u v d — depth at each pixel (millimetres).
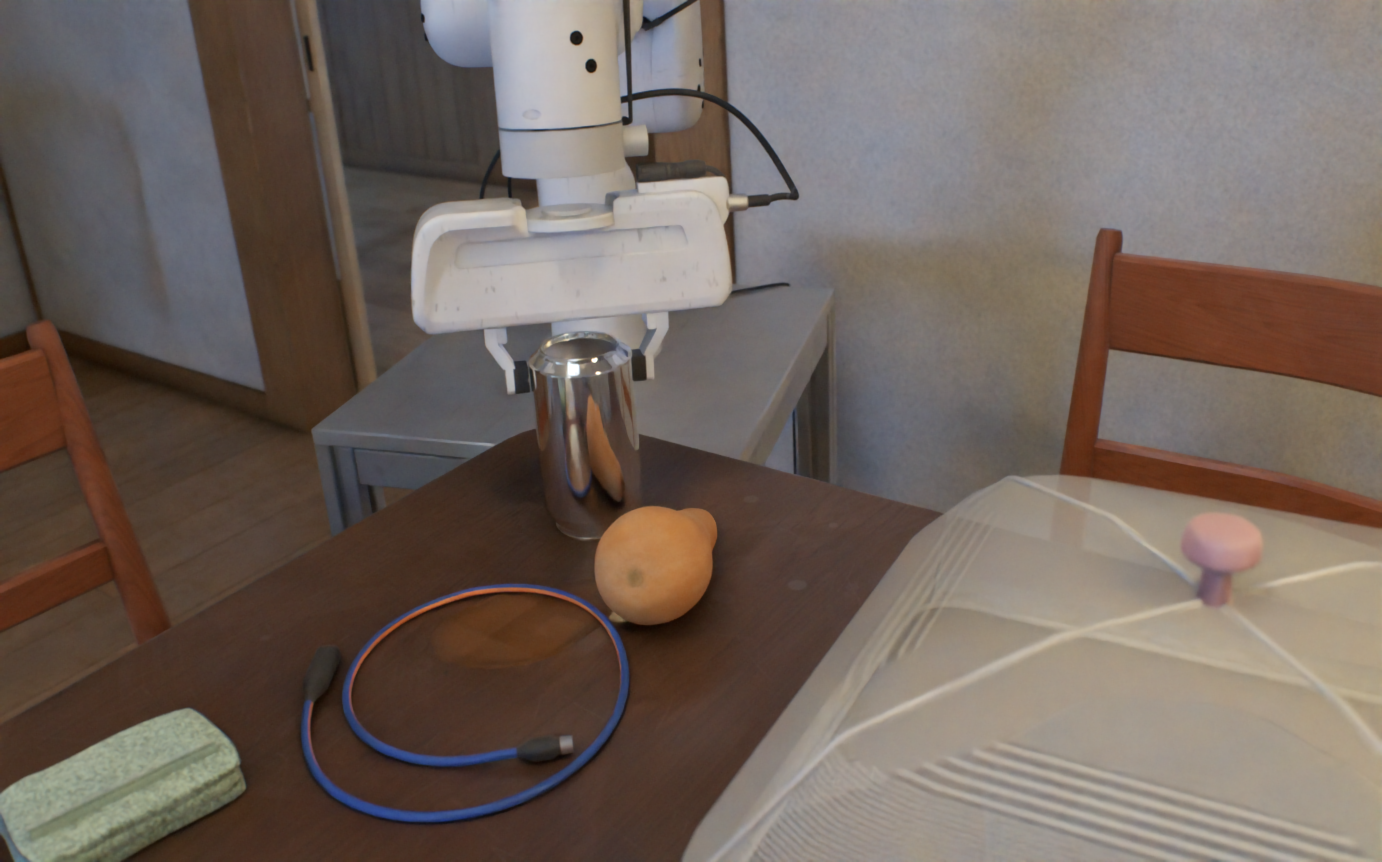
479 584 772
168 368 3080
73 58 2851
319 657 688
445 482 902
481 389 1194
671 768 608
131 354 3164
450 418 1135
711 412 1118
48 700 682
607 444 782
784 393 1197
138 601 1145
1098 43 1525
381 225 4428
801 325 1308
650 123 1140
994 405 1789
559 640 712
